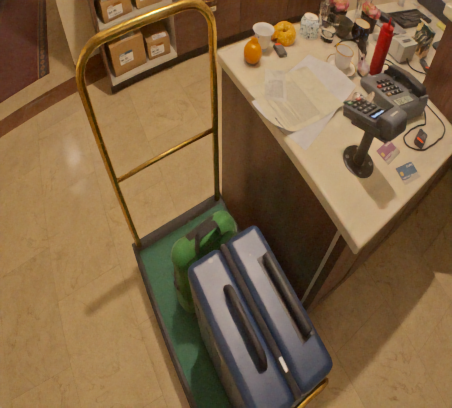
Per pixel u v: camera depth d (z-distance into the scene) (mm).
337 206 733
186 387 1039
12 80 2313
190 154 1831
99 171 1764
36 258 1464
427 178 789
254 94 932
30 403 1098
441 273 1444
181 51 2190
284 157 917
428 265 1472
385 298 1389
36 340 1248
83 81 714
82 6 1956
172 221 1387
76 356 1232
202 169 1774
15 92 2213
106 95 2126
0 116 2068
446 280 1421
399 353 1247
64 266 1451
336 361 1249
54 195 1673
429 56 1158
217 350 646
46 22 2860
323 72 1004
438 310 1339
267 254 677
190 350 1103
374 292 1407
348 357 1255
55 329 1285
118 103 2075
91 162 1800
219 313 637
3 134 1957
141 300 1384
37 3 3202
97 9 1881
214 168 1285
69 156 1828
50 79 2275
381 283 1429
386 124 625
